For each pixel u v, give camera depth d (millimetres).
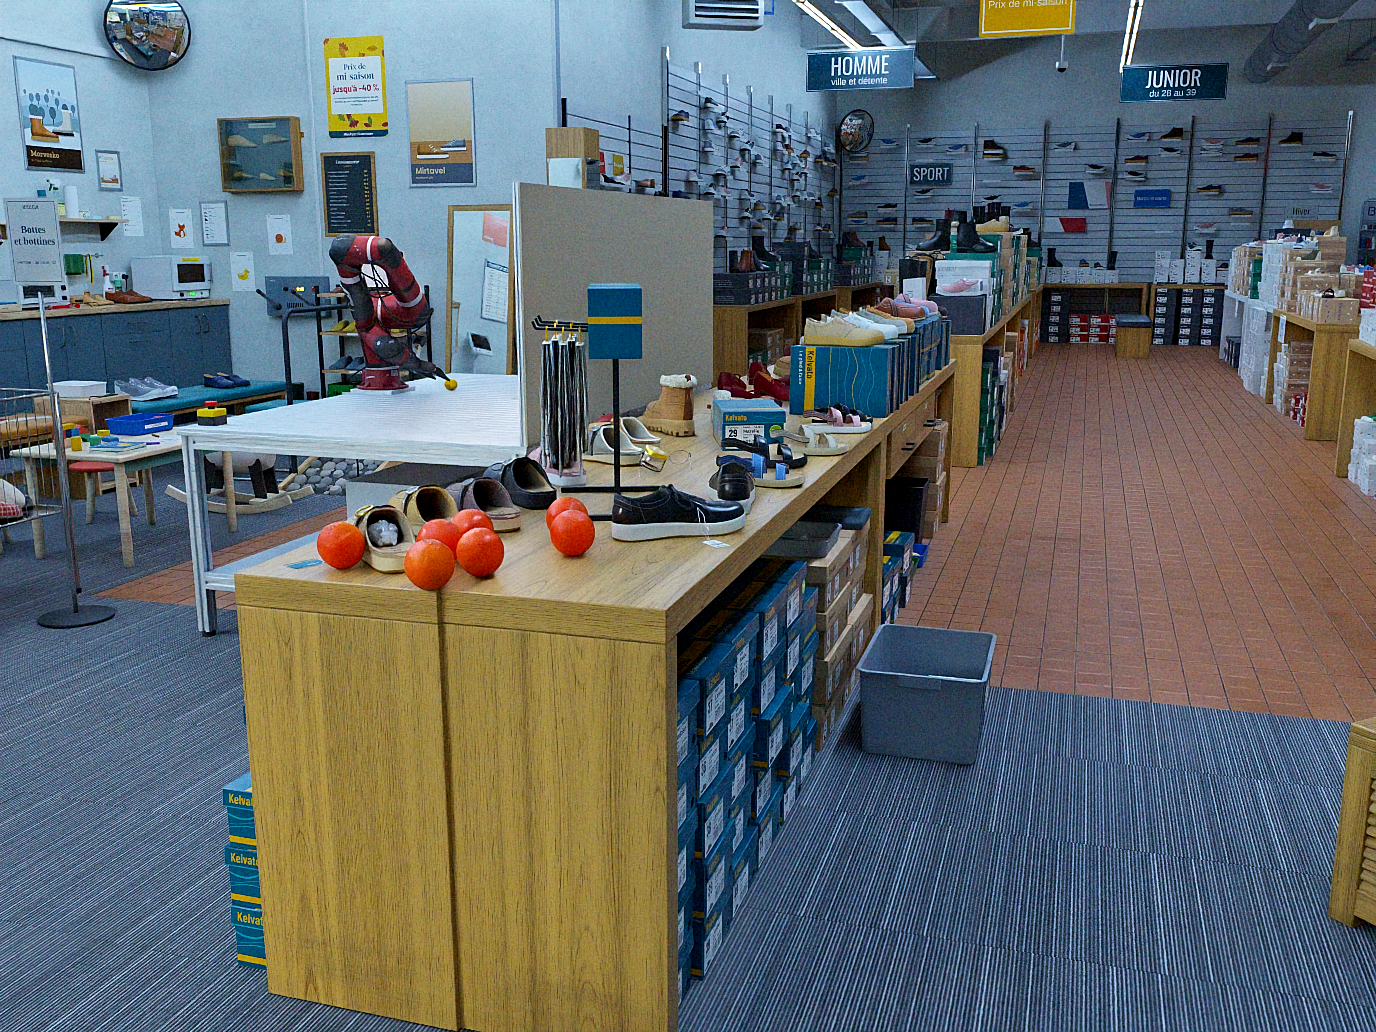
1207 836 2886
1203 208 16894
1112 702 3727
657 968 2033
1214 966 2368
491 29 8727
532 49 8668
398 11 8907
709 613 2574
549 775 2019
